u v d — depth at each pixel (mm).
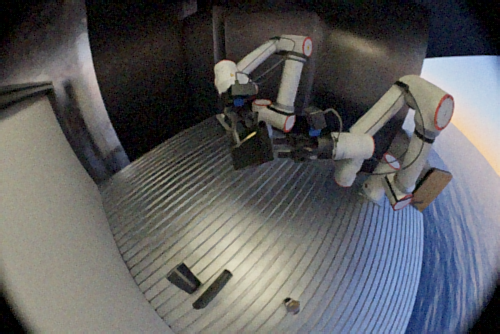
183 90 2312
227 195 672
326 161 834
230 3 1281
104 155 775
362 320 241
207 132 1035
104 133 719
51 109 244
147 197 643
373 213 569
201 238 526
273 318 315
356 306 289
